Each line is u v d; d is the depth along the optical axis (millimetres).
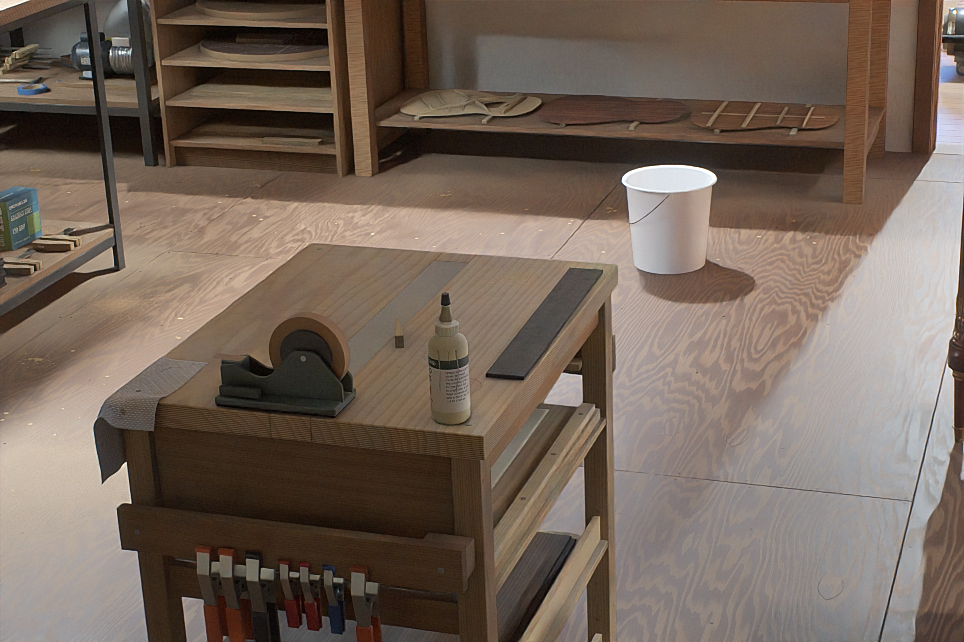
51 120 7363
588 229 5726
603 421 2987
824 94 6440
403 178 6357
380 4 6611
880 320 4876
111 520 3929
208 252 5659
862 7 5637
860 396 4400
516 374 2507
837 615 3430
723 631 3392
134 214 6076
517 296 2823
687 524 3804
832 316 4918
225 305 5194
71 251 5270
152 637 2641
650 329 4881
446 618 2477
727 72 6525
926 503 3852
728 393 4450
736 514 3839
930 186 6016
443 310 2331
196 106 6495
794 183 6111
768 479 3991
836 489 3931
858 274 5228
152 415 2474
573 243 5600
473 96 6605
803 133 5996
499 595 2894
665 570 3621
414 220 5889
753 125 6062
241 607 2495
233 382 2466
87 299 5290
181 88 6636
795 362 4620
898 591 3506
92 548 3809
